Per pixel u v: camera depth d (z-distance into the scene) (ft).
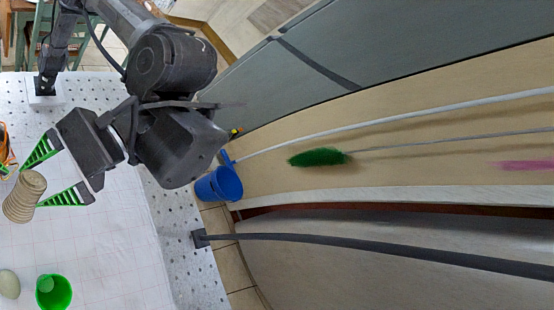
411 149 2.649
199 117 0.544
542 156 2.353
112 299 1.566
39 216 1.828
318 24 3.490
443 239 2.515
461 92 2.498
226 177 4.529
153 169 0.607
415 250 0.844
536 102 2.353
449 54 2.844
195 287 1.619
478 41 2.772
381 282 2.756
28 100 2.302
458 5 2.842
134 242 1.775
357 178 2.900
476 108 2.465
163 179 0.571
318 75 3.492
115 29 0.756
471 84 2.476
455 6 2.850
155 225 1.853
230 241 4.418
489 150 2.447
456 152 2.521
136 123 0.603
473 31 2.788
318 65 3.491
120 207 1.907
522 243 2.352
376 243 0.893
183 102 0.533
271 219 3.753
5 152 1.918
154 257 1.724
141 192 1.985
